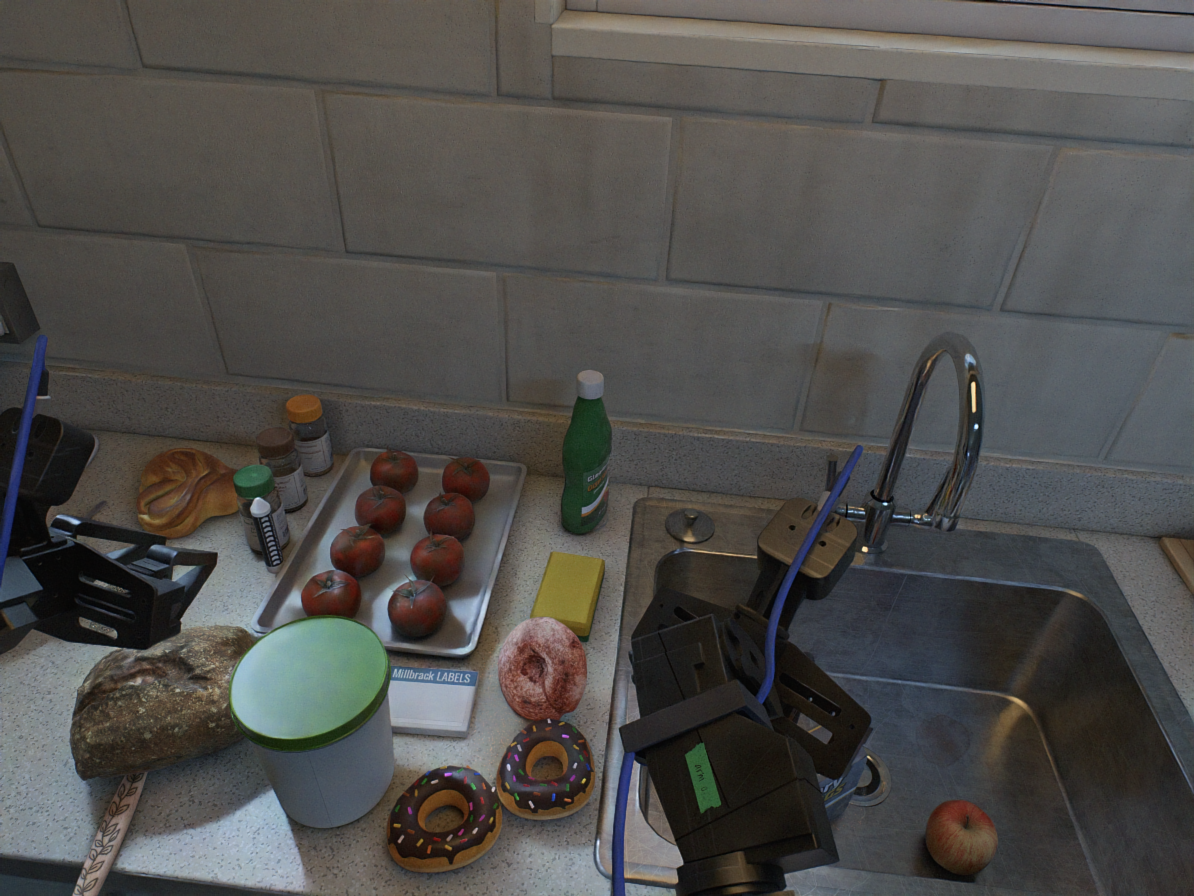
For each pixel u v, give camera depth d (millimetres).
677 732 364
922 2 888
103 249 1068
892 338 1026
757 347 1053
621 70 873
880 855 971
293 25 880
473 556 1053
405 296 1062
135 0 882
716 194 941
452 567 987
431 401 1160
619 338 1066
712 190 938
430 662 920
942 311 1000
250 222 1023
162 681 764
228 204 1012
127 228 1046
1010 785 1052
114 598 494
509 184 959
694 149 913
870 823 1002
